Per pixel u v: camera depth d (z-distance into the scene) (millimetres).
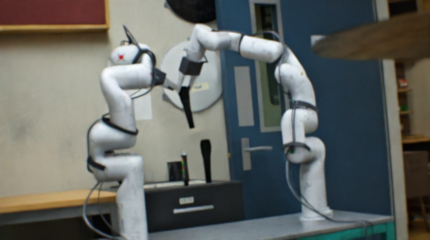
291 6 3295
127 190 2035
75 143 2901
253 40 2428
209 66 3220
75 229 2875
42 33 2857
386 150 3536
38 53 2844
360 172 3439
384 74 3631
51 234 2821
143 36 3088
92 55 2963
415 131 9020
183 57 2599
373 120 3504
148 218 2393
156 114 3096
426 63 8719
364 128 3471
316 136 3316
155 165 3077
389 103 3635
